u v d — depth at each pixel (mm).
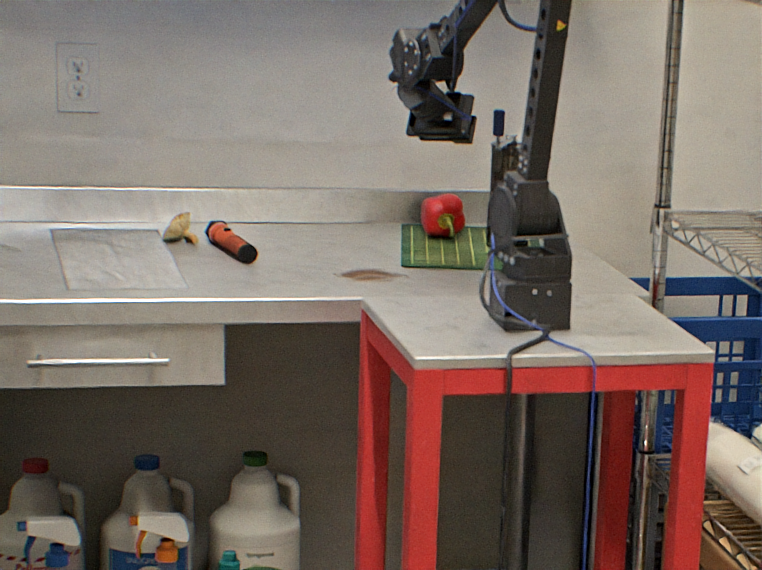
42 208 3671
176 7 3661
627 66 3915
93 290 3215
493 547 4113
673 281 3949
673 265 4052
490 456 4057
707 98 3977
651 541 3727
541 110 2936
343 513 4006
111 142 3693
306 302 3250
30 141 3656
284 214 3791
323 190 3799
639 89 3934
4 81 3617
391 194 3835
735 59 3971
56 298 3152
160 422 3857
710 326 3644
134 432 3849
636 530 3438
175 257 3471
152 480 3651
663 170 3273
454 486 4054
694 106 3974
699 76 3960
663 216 3289
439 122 3365
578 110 3913
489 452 4054
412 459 2850
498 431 4047
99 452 3841
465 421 4023
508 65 3852
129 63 3665
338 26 3746
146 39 3662
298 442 3941
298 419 3929
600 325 3045
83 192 3682
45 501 3597
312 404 3928
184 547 3667
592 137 3935
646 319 3097
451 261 3548
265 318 3239
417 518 2876
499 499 4088
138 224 3709
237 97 3732
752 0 2915
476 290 3365
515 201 2977
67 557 3413
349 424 3959
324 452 3961
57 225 3660
